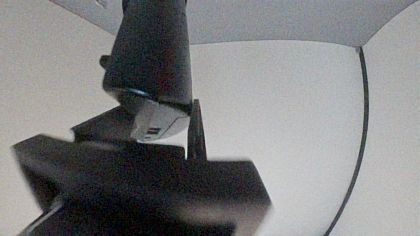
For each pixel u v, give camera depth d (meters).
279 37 0.474
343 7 0.146
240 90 0.565
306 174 0.364
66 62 0.472
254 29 0.472
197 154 0.103
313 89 0.401
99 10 0.466
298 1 0.259
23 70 0.346
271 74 0.504
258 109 0.519
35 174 0.056
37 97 0.388
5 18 0.272
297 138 0.418
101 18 0.519
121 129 0.113
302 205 0.331
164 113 0.105
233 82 0.584
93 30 0.562
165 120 0.121
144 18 0.121
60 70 0.454
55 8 0.409
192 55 0.693
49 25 0.402
